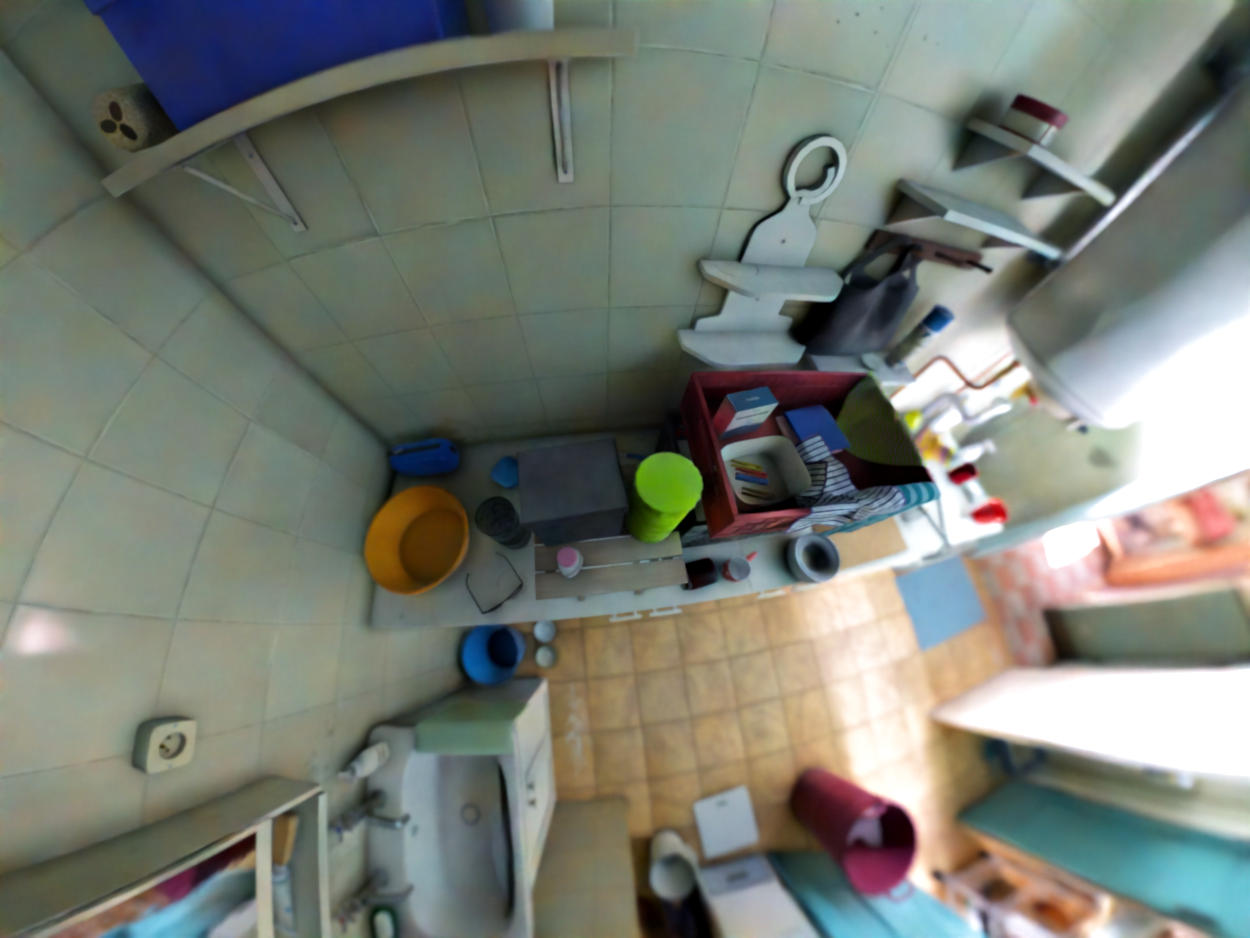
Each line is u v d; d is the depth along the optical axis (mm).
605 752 1257
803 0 192
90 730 168
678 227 463
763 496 604
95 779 154
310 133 261
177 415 342
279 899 266
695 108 308
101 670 200
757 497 611
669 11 214
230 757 328
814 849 1002
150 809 195
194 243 317
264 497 504
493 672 1329
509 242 459
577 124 320
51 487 179
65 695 156
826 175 370
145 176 152
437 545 858
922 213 370
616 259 510
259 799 309
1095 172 263
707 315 638
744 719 1311
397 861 513
